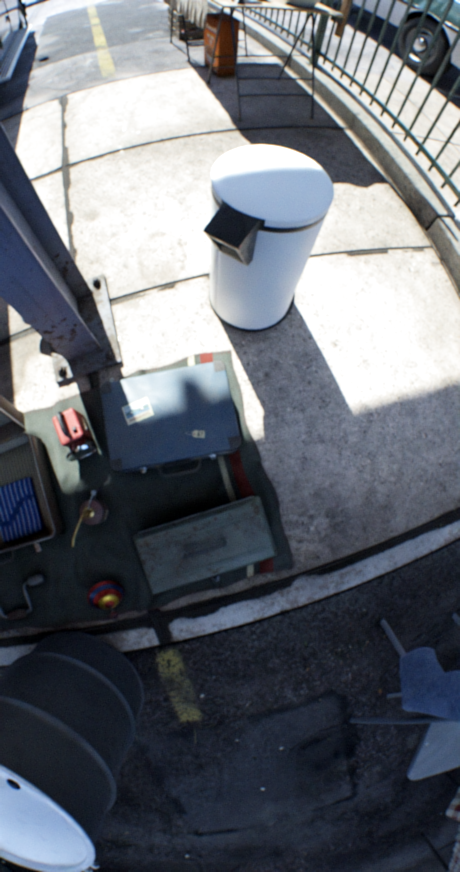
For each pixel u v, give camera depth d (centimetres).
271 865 94.8
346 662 112.4
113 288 127.3
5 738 47.5
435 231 129.7
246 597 114.9
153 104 144.9
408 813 99.8
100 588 105.0
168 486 118.0
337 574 116.5
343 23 77.0
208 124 142.1
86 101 146.1
